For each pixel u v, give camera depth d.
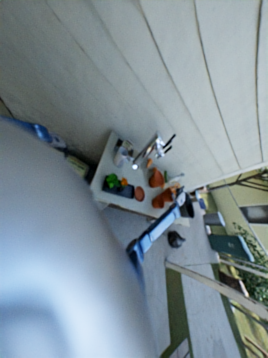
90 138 0.916
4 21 0.510
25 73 0.619
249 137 0.817
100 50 0.496
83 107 0.701
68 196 0.073
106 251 0.080
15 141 0.068
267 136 0.809
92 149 1.032
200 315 1.826
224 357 1.907
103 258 0.074
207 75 0.539
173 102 0.633
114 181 0.548
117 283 0.076
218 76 0.539
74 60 0.536
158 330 1.236
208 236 3.410
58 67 0.570
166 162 1.108
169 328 1.342
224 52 0.486
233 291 0.986
